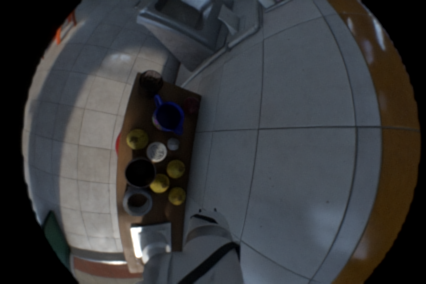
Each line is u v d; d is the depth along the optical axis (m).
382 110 0.092
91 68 0.670
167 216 0.480
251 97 0.324
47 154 0.422
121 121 0.930
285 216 0.205
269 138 0.265
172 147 0.458
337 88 0.159
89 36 0.535
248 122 0.321
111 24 0.658
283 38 0.253
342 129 0.152
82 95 0.663
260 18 0.327
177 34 0.422
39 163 0.320
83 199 0.675
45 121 0.387
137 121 0.402
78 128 0.671
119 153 0.365
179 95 0.501
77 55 0.518
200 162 0.488
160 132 0.460
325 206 0.154
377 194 0.088
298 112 0.219
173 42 0.499
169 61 1.165
